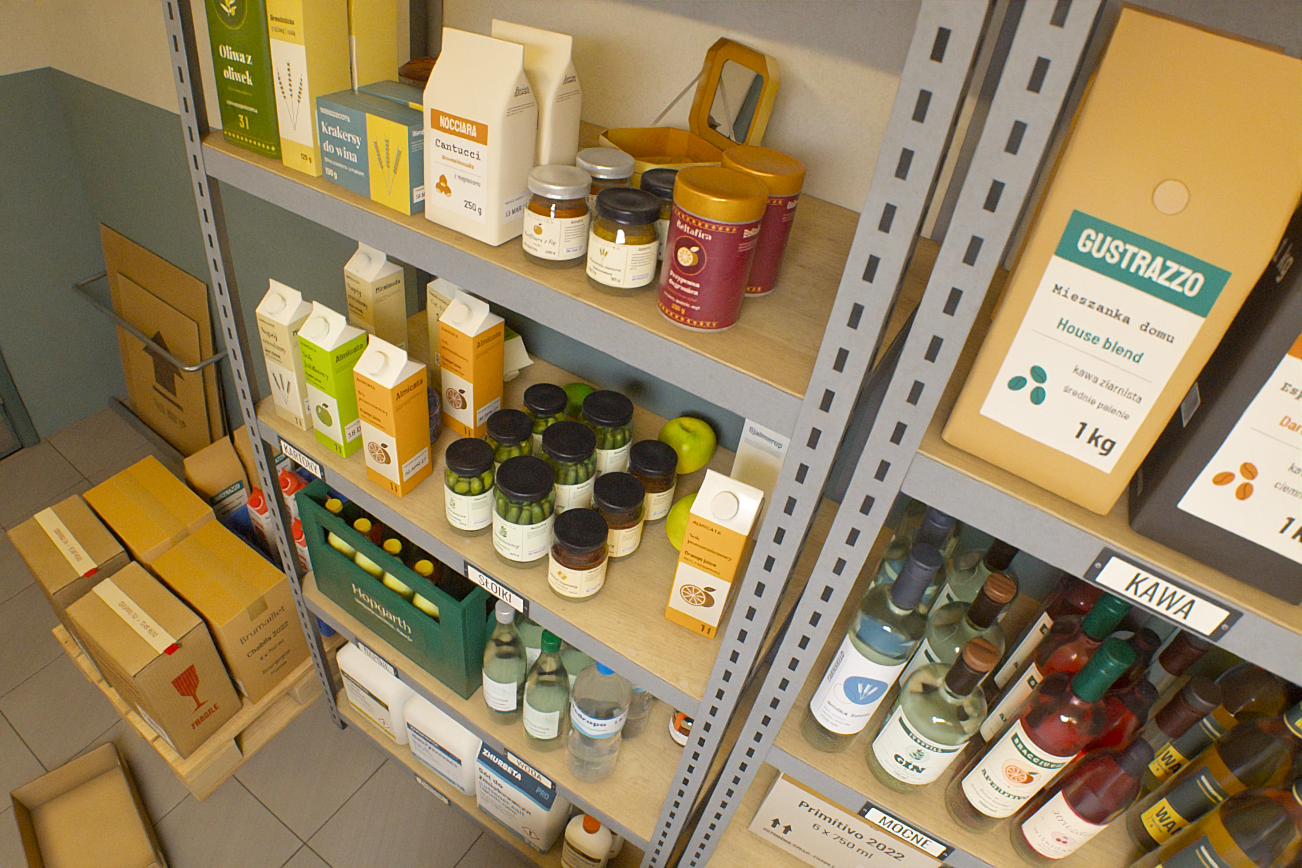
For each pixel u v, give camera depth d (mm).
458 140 677
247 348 1128
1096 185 422
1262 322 409
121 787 1563
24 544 1466
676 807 1037
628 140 897
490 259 707
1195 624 491
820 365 566
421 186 756
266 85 793
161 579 1552
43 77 1929
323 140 783
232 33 777
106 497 1642
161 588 1465
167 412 2380
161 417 2421
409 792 1690
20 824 1383
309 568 1827
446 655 1263
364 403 992
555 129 718
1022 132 410
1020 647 837
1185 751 768
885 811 792
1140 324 443
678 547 1026
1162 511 490
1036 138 407
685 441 1134
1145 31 398
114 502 1634
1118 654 599
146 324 2243
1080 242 442
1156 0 650
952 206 866
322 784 1669
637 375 1285
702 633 948
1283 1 595
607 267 661
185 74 822
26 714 1652
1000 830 777
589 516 946
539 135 716
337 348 1003
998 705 794
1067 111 748
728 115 873
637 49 987
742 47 835
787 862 1153
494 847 1619
